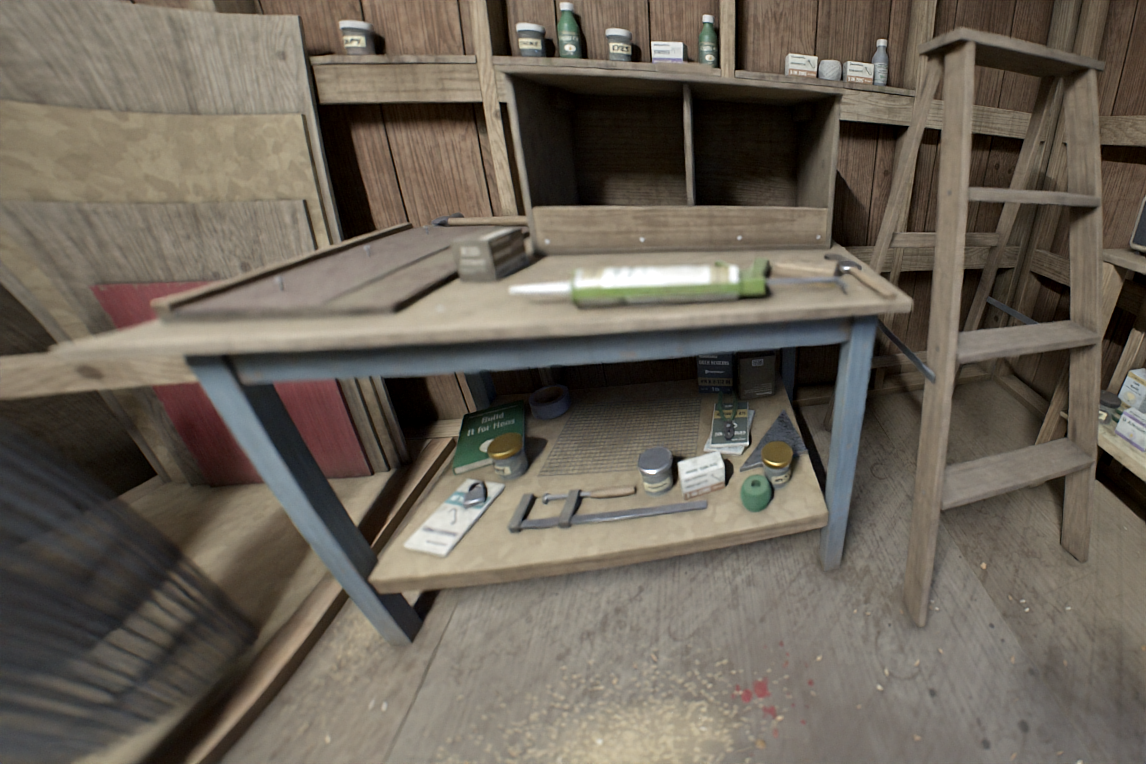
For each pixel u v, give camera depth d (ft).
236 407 1.338
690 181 2.444
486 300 1.639
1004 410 4.877
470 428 2.961
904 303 1.928
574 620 2.371
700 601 2.582
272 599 2.040
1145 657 2.244
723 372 3.713
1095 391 2.696
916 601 2.470
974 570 2.886
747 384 3.683
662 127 3.103
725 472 2.876
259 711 1.650
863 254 4.210
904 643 2.390
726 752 1.818
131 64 2.002
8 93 1.928
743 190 3.474
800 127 3.350
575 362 1.734
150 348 1.086
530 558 2.109
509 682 1.985
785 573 2.821
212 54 2.099
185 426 2.507
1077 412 2.856
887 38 3.748
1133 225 3.761
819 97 2.607
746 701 2.048
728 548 2.983
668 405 3.576
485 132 3.088
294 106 2.332
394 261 1.886
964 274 5.101
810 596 2.668
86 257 2.128
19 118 1.937
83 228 2.089
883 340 4.724
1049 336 2.569
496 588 2.486
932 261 4.496
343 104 2.693
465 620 2.257
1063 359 4.663
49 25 1.895
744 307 1.742
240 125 2.226
